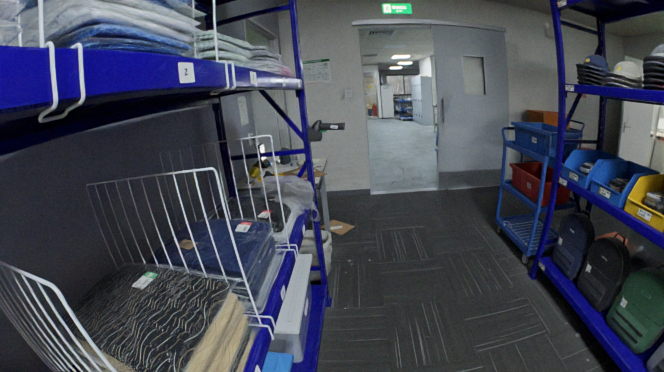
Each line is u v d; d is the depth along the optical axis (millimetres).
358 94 3096
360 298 1727
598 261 924
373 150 5975
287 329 946
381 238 2450
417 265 1992
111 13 190
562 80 1082
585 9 856
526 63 2705
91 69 158
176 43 343
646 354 514
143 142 854
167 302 393
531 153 1543
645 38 1764
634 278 644
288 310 1050
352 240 2473
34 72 99
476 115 2997
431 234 2400
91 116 517
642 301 574
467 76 2888
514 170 1923
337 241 2483
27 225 350
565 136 1338
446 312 1473
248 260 634
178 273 483
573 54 2505
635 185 680
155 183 926
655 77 500
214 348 360
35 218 377
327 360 1259
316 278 1902
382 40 5741
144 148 861
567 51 2512
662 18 1218
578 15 2043
